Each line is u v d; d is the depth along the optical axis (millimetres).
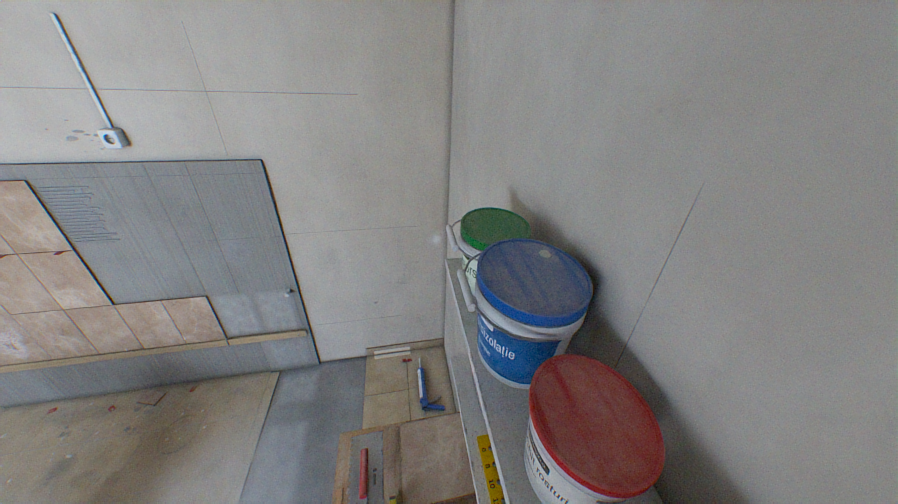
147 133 1371
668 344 359
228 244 1684
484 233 610
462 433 1094
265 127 1451
